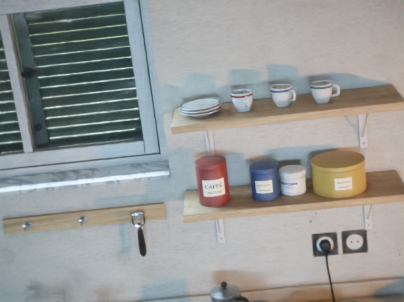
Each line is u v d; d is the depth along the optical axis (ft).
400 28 7.524
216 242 8.231
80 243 8.278
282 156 7.932
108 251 8.297
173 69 7.701
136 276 8.373
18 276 8.411
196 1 7.501
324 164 7.458
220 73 7.699
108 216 8.123
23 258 8.347
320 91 7.261
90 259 8.330
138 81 8.157
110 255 8.310
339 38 7.567
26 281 8.425
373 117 7.787
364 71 7.654
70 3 7.941
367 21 7.512
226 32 7.579
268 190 7.521
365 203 7.355
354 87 7.703
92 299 8.467
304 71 7.670
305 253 8.238
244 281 8.354
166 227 8.197
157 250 8.277
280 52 7.622
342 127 7.825
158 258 8.304
